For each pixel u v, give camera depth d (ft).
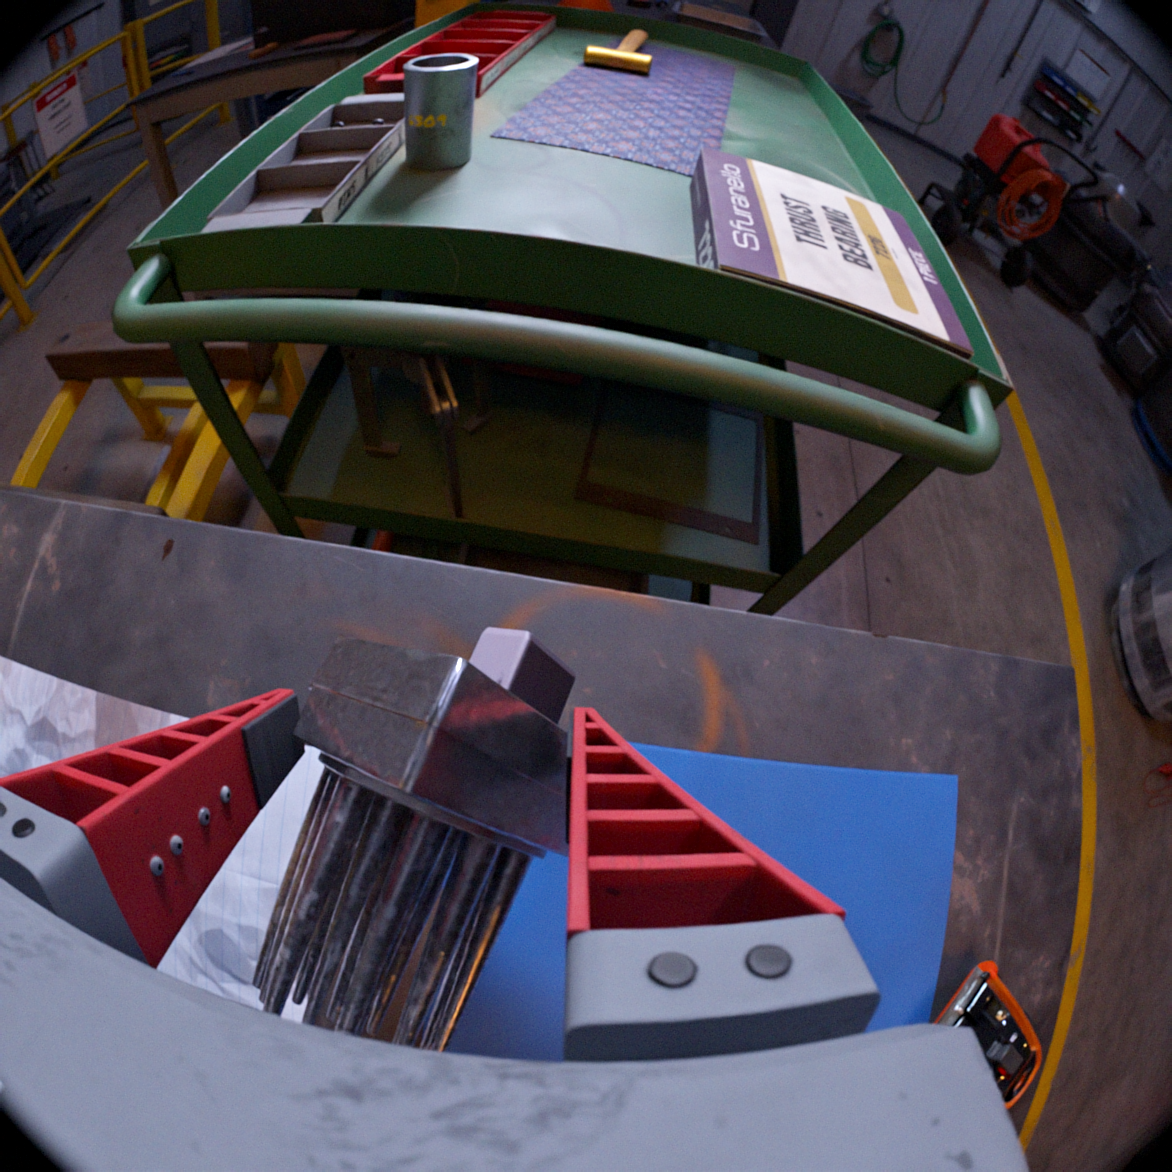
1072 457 5.647
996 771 0.711
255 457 1.608
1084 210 5.534
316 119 1.218
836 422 0.901
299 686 0.622
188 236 0.830
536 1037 0.498
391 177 1.207
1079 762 0.739
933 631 4.196
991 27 5.833
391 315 0.814
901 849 0.636
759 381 0.871
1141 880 3.532
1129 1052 2.588
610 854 0.246
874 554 4.378
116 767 0.236
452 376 2.343
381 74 1.458
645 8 2.751
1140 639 4.317
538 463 2.230
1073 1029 2.837
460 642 0.675
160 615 0.618
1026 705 0.764
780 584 2.038
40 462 2.406
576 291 1.014
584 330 0.850
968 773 0.704
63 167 6.124
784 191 1.172
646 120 1.537
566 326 0.848
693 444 2.382
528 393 2.360
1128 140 6.414
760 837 0.623
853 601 4.173
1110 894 3.451
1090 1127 2.132
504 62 1.576
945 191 7.161
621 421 2.371
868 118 10.086
